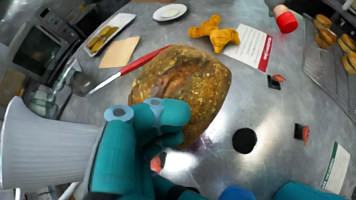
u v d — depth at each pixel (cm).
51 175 6.4
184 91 11.3
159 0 35.4
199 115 12.2
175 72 12.4
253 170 14.3
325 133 12.0
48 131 7.8
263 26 23.1
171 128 9.0
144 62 22.8
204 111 12.3
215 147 16.9
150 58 22.7
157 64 13.4
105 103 23.8
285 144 14.2
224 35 19.0
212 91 12.6
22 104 5.9
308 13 70.2
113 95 24.0
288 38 20.6
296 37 20.2
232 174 14.9
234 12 26.7
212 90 12.7
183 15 29.5
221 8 28.2
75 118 24.8
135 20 34.2
